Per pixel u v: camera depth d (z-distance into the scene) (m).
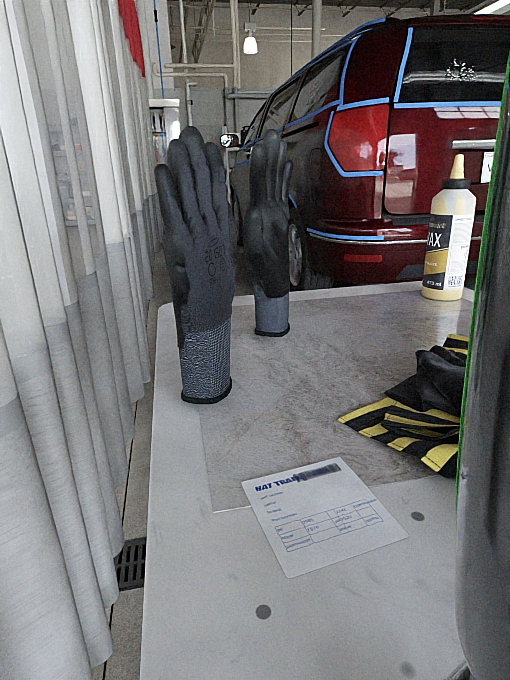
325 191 2.416
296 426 0.376
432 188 2.272
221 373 0.417
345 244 2.404
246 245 0.482
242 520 0.278
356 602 0.223
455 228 0.656
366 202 2.293
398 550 0.253
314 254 2.738
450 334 0.530
